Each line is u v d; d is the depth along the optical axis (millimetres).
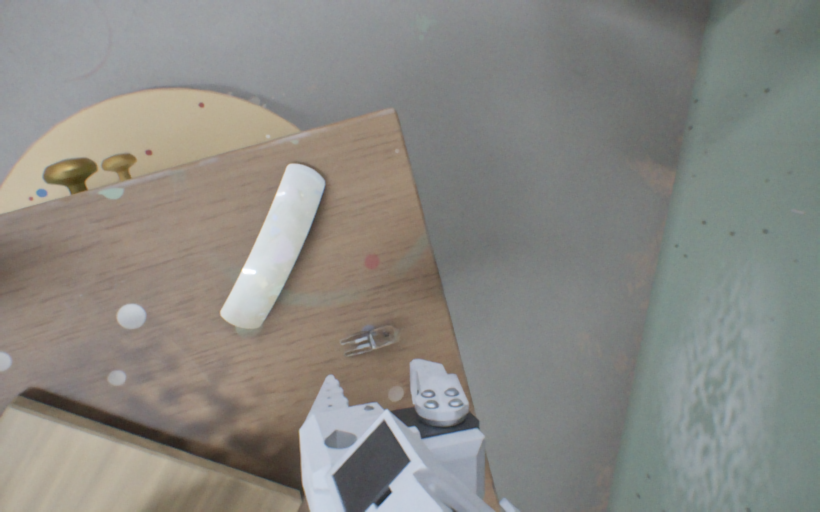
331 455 194
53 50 820
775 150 1020
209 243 327
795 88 994
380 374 379
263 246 316
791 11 1014
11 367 305
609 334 1258
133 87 862
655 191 1228
